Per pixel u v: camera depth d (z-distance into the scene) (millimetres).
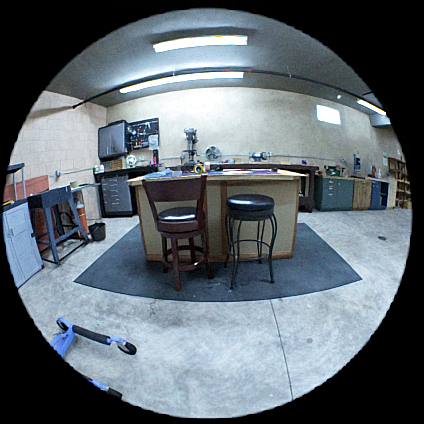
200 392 614
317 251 2023
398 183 3545
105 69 1901
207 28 1325
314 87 2813
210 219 1932
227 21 1156
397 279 1011
